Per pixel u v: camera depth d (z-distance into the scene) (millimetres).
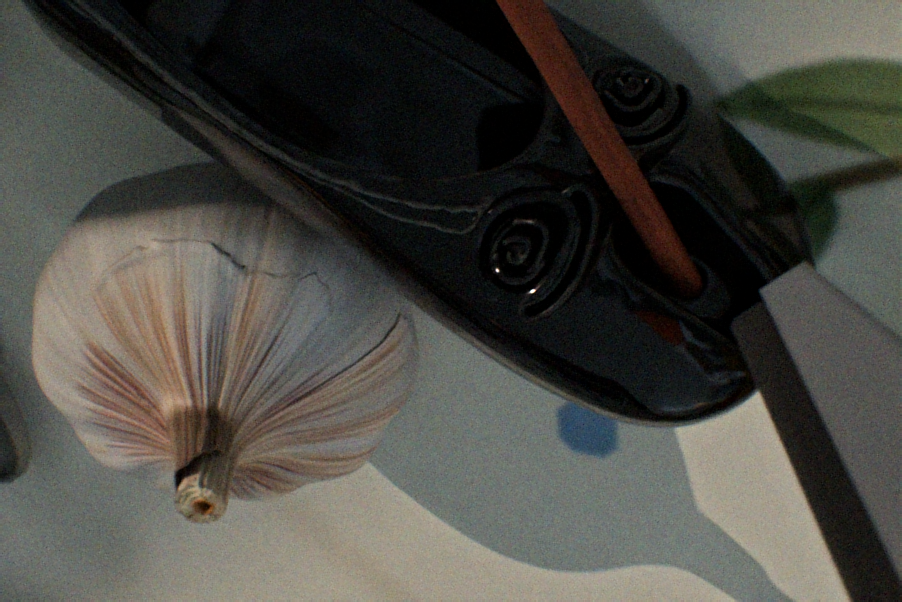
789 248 214
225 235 232
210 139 211
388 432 284
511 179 202
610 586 280
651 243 205
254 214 235
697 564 269
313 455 249
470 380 270
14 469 317
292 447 246
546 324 205
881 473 55
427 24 230
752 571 265
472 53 230
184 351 232
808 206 227
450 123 229
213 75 226
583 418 264
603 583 280
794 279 76
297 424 242
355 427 247
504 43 228
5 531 345
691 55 223
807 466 62
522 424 270
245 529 312
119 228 236
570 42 209
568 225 197
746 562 264
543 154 202
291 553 310
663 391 209
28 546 345
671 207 228
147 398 239
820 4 212
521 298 201
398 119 229
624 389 208
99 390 242
